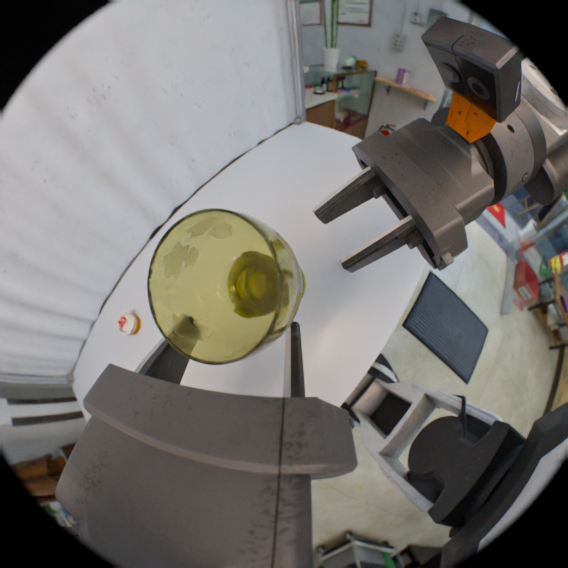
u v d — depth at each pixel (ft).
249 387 1.120
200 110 1.148
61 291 0.937
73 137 0.461
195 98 1.016
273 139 1.983
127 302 1.430
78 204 0.794
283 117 1.921
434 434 0.506
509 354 2.674
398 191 0.311
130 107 0.666
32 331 0.651
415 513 1.599
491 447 0.194
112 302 1.455
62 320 1.013
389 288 1.239
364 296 1.242
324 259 1.361
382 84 3.016
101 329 1.370
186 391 0.165
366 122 4.518
